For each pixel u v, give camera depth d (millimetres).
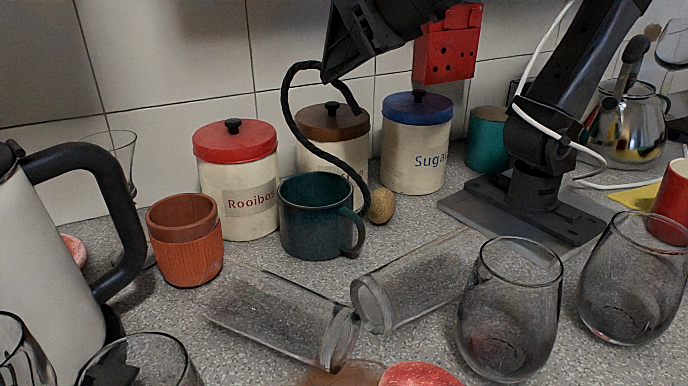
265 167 573
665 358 440
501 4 795
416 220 650
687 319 484
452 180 754
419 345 455
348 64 484
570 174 771
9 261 321
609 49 539
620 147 765
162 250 493
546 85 566
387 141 692
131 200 427
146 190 671
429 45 715
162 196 686
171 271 508
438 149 679
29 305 337
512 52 856
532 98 599
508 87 893
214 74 637
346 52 498
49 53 543
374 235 619
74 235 621
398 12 433
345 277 544
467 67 768
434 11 430
